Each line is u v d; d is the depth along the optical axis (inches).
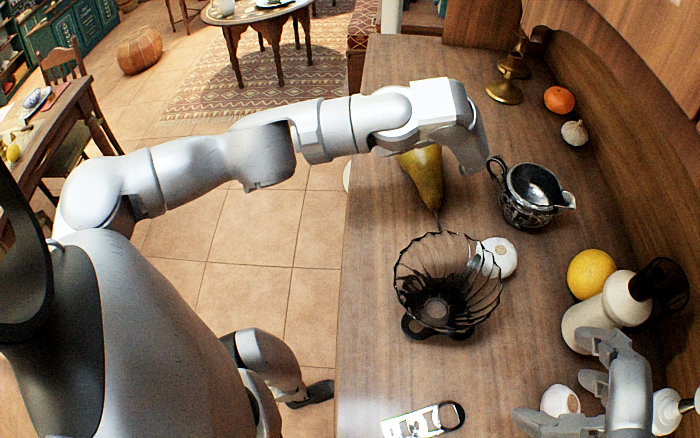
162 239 55.28
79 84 37.41
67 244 7.01
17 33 74.11
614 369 9.54
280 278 54.01
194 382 8.69
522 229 20.72
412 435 13.68
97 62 95.11
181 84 83.31
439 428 13.95
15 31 72.43
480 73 30.49
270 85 82.95
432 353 16.16
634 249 20.40
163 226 56.87
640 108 19.43
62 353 4.79
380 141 13.20
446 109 12.35
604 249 20.42
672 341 15.64
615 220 21.89
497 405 14.79
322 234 59.47
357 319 16.84
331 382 44.78
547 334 17.03
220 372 11.88
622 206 21.96
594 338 12.28
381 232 19.87
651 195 18.79
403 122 12.53
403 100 12.52
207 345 11.69
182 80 84.51
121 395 5.66
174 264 52.82
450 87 12.53
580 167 24.52
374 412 14.27
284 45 95.65
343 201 63.83
